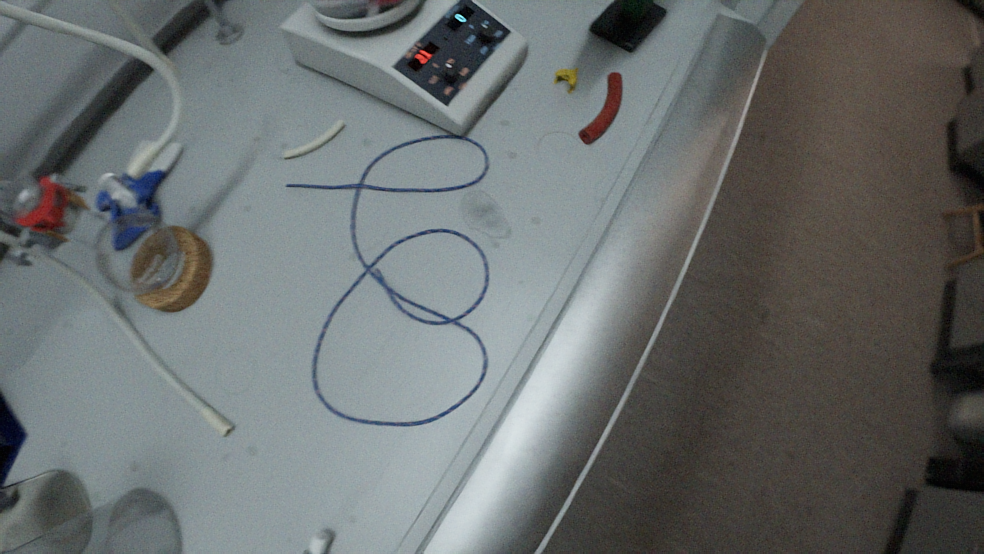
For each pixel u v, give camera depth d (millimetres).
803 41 1769
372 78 424
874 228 1437
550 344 364
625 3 476
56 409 353
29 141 371
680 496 1151
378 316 390
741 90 455
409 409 364
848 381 1247
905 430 1183
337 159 444
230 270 404
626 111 466
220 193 432
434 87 411
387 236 415
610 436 1211
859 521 1094
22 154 370
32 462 332
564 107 466
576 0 528
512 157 444
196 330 384
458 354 380
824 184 1495
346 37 410
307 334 384
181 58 504
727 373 1266
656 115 456
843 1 1922
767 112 1603
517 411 346
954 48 1883
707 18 516
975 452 1136
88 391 361
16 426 340
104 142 461
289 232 417
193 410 359
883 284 1360
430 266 406
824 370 1262
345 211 424
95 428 349
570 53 494
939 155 1577
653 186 410
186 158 449
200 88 484
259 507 334
